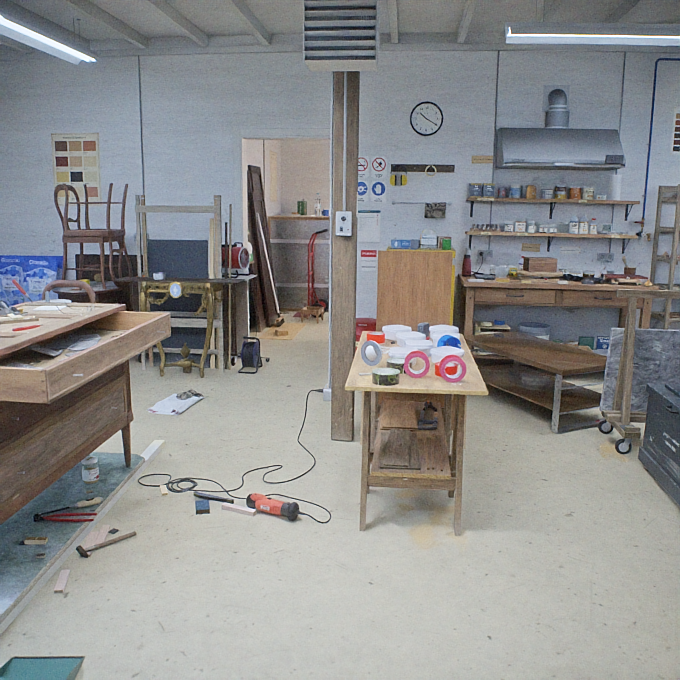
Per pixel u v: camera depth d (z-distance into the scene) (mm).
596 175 5806
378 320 4268
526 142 5486
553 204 5898
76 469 3494
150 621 2333
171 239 6333
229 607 2428
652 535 2982
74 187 6324
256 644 2221
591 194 5715
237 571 2672
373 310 6272
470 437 4262
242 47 5855
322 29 3448
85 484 3309
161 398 5031
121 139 6181
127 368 3433
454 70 5749
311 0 3420
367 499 3351
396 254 4193
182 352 5687
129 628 2289
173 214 6280
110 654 2150
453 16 5198
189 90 6021
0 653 2131
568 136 5502
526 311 6123
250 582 2595
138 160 6206
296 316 8710
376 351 3197
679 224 5348
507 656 2168
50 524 2885
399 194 6023
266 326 7923
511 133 5566
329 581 2610
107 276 6448
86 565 2689
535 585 2587
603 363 4429
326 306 9004
